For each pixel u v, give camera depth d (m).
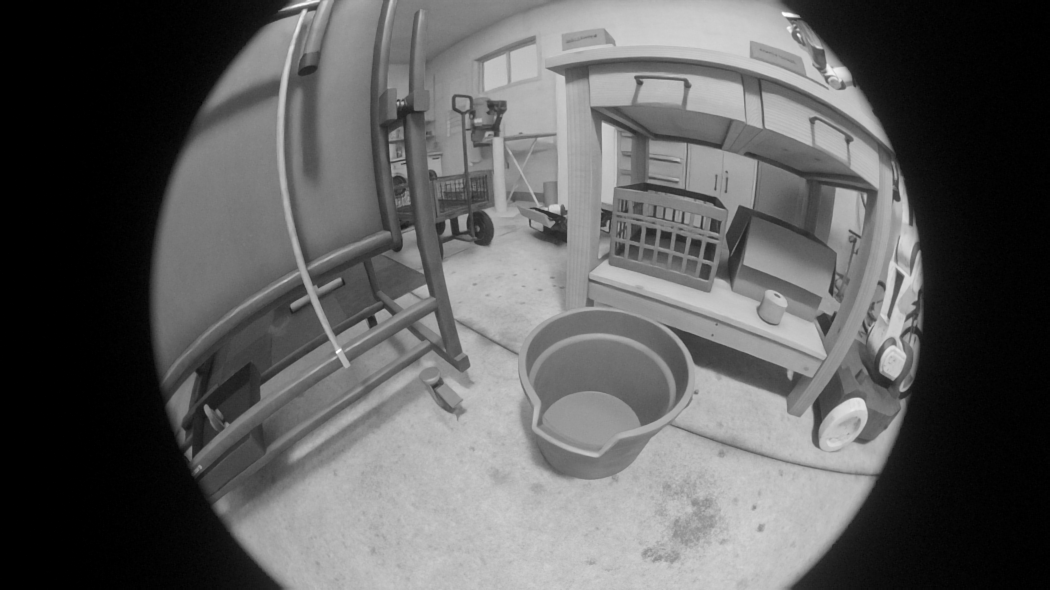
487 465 0.461
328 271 0.332
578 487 0.410
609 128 1.782
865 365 0.242
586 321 0.528
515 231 1.949
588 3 1.260
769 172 1.107
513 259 1.443
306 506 0.242
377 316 0.972
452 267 1.385
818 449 0.257
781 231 0.425
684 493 0.349
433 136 3.752
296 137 0.194
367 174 0.335
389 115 0.259
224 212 0.124
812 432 0.317
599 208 0.659
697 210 0.525
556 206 1.639
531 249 1.576
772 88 0.182
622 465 0.391
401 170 3.332
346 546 0.202
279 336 0.798
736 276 0.576
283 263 0.253
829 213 0.817
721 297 0.576
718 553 0.187
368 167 0.331
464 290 1.145
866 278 0.169
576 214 0.650
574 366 0.575
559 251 1.533
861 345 0.319
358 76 0.221
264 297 0.210
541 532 0.324
